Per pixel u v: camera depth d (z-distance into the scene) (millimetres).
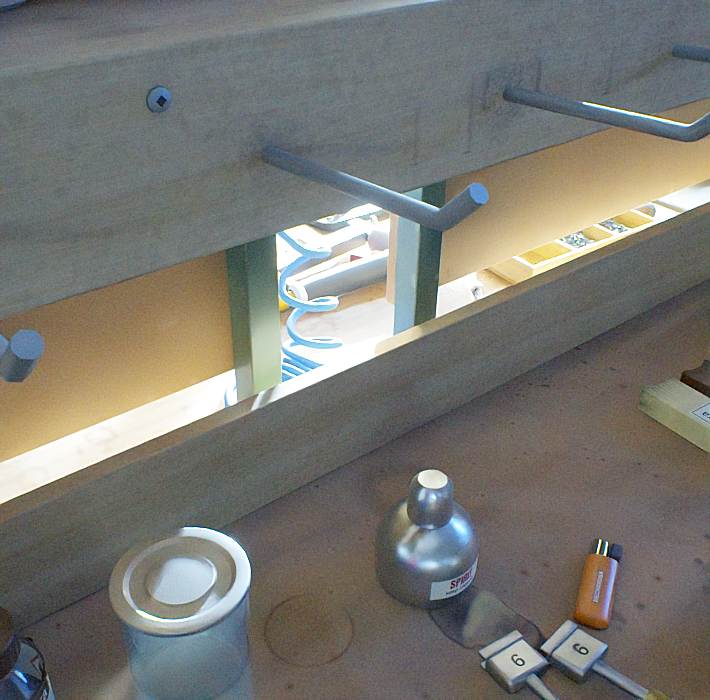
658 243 934
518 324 831
